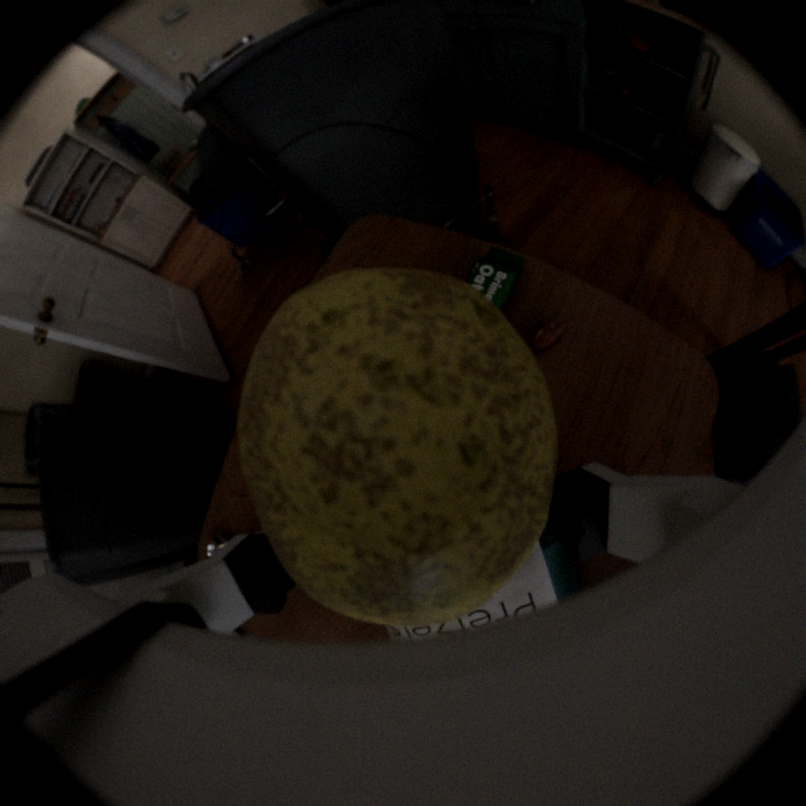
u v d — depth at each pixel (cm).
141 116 78.0
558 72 41.5
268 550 6.3
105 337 61.6
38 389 75.9
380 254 23.3
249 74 15.7
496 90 67.7
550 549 12.9
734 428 37.4
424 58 23.2
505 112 79.0
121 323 72.8
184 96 49.8
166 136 115.9
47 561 46.1
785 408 23.5
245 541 6.4
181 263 173.6
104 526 43.8
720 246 51.6
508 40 36.3
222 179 79.2
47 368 78.2
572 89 45.8
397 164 45.8
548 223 80.3
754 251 41.0
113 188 112.5
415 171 49.6
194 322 124.4
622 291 69.9
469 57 53.9
